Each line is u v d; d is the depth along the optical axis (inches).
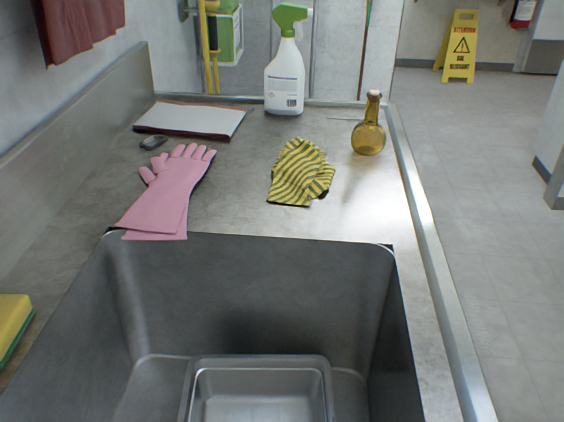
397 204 36.64
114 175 39.23
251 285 35.47
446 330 25.94
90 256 30.88
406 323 26.83
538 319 75.27
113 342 35.09
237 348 39.31
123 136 45.25
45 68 34.23
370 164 41.84
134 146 43.60
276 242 33.16
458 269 84.74
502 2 162.81
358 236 33.16
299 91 48.66
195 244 33.77
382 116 50.70
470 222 96.84
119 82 44.26
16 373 23.51
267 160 41.99
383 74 88.24
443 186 108.35
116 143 44.01
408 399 25.06
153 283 36.07
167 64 62.35
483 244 90.92
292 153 40.06
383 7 81.83
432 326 26.49
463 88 162.35
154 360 39.90
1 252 28.52
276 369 35.88
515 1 161.65
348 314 36.35
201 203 36.11
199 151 41.86
